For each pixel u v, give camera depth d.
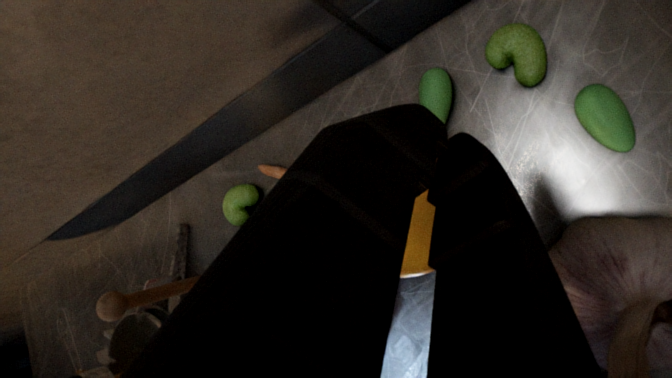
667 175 0.162
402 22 0.287
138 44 0.215
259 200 0.272
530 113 0.189
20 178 0.307
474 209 0.057
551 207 0.184
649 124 0.166
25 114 0.237
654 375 0.164
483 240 0.054
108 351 0.298
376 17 0.270
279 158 0.264
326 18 0.252
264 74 0.290
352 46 0.296
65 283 0.400
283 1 0.223
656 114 0.164
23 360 1.617
